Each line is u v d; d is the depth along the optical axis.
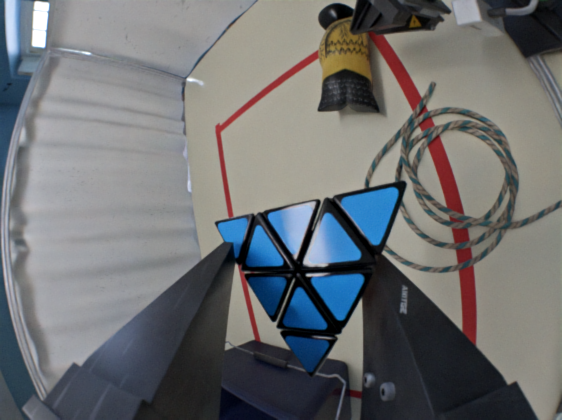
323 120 0.383
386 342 0.056
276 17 0.442
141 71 0.631
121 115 0.581
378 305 0.067
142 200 0.592
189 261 0.686
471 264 0.221
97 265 0.449
